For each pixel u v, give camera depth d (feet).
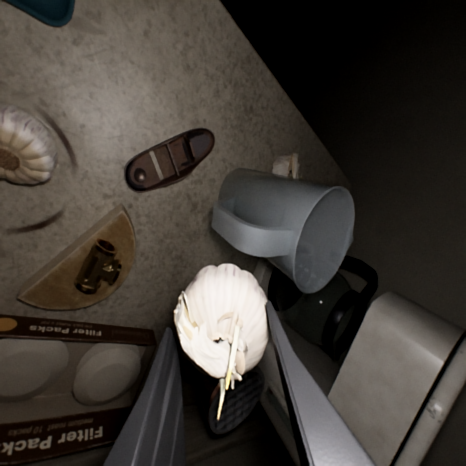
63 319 0.920
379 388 0.796
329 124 2.434
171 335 0.378
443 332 0.750
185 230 1.112
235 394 0.960
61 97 0.714
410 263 1.567
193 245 1.166
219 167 1.110
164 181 0.948
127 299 1.051
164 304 1.177
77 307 0.860
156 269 1.088
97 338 0.932
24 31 0.631
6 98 0.651
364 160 2.019
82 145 0.780
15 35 0.624
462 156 1.493
